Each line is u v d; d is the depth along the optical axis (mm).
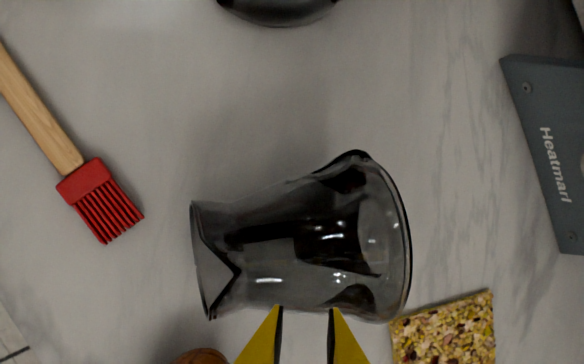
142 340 416
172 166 406
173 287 417
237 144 417
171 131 403
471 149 474
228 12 403
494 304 503
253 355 209
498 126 479
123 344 412
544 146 465
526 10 474
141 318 413
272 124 423
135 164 398
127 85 390
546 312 524
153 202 405
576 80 389
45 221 385
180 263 417
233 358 438
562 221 489
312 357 457
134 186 400
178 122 403
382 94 444
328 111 434
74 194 373
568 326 536
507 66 460
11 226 378
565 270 524
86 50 378
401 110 451
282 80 420
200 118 407
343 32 429
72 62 377
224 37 404
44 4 365
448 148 467
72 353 402
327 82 430
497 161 483
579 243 478
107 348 409
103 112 387
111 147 392
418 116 456
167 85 398
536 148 478
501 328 510
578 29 494
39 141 365
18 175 376
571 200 463
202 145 410
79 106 382
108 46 382
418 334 472
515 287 508
